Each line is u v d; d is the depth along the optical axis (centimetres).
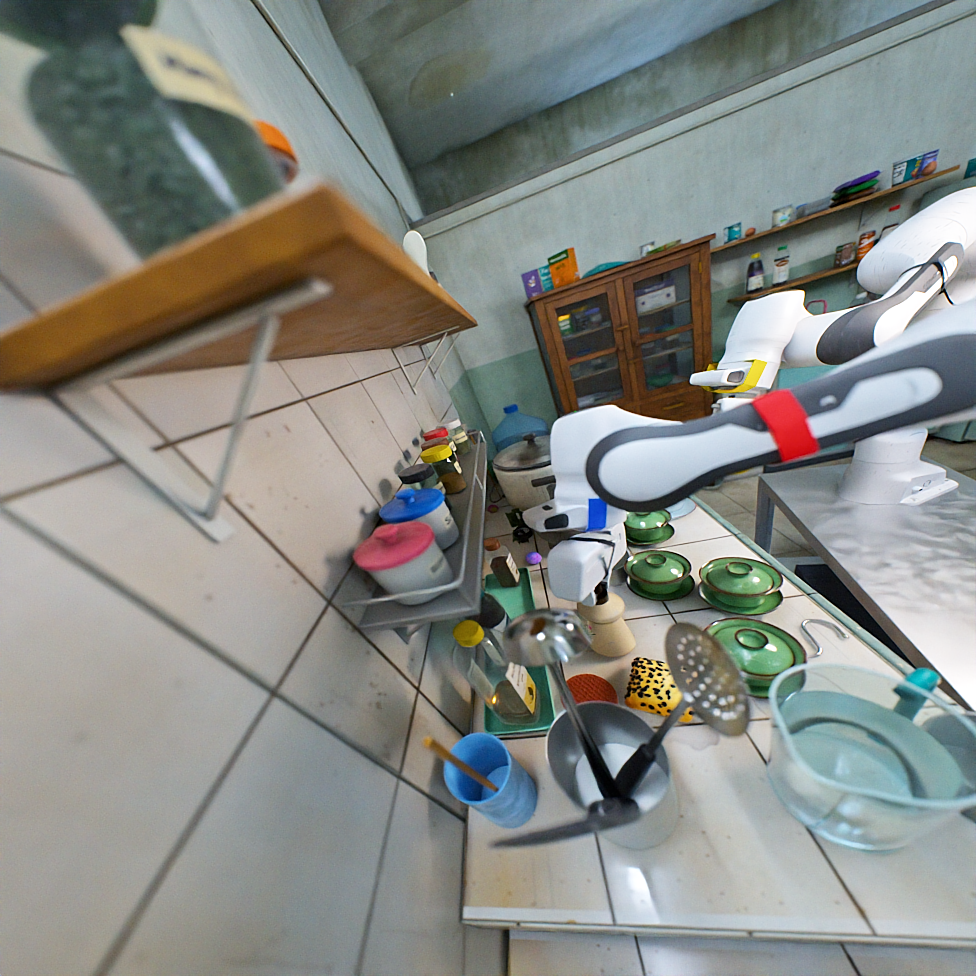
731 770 39.9
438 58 227.0
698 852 35.1
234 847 19.6
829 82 149.3
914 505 88.6
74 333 14.6
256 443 31.3
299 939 21.2
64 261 21.3
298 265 13.1
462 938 35.5
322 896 23.4
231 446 20.4
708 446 28.0
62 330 14.5
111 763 16.2
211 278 13.2
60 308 14.0
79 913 13.9
